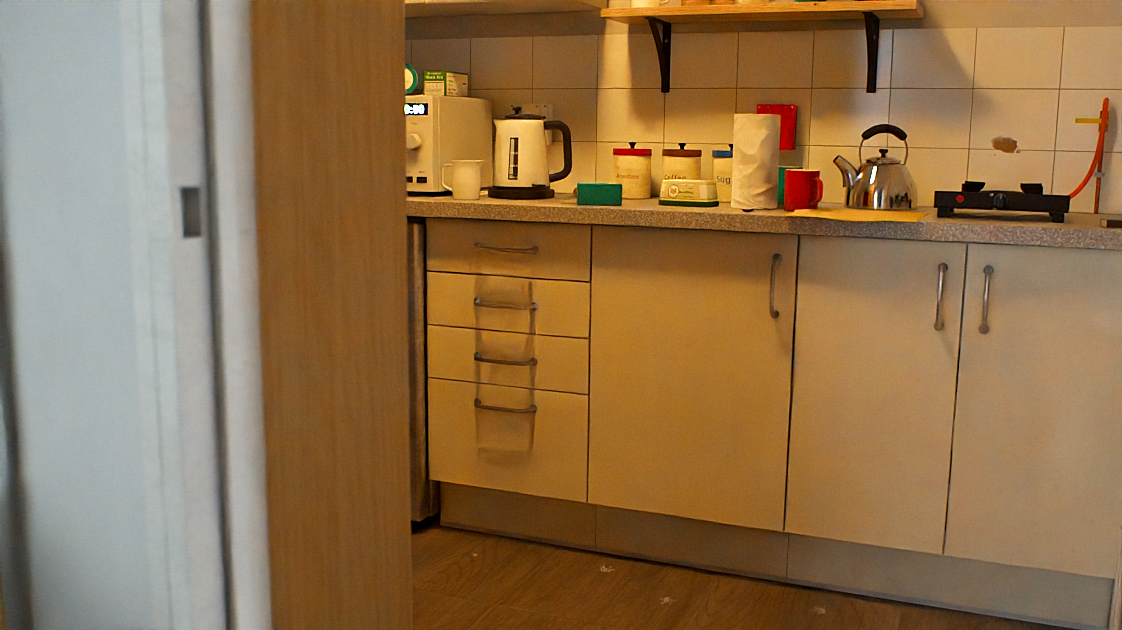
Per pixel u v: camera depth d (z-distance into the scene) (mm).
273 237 1198
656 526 2730
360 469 1401
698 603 2497
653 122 3028
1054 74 2618
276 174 1194
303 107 1230
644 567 2703
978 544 2367
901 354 2370
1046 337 2249
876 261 2360
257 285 1047
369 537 1433
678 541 2713
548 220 2602
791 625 2387
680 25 2963
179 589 993
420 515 2882
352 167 1331
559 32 3101
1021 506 2320
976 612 2453
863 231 2322
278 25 1176
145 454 983
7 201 1009
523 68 3153
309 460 1294
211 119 957
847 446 2447
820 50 2824
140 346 966
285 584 1267
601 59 3058
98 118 950
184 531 979
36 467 1048
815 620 2413
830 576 2575
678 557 2720
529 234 2671
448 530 2939
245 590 1045
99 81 943
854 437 2438
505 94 3188
